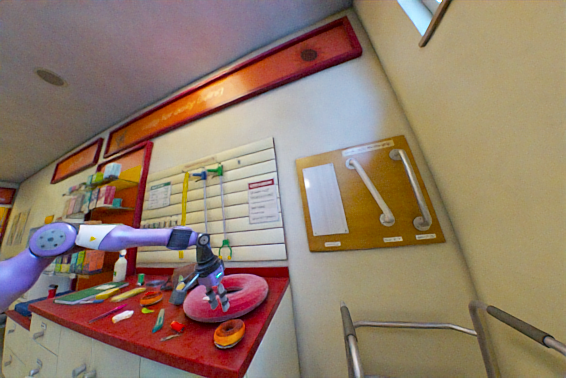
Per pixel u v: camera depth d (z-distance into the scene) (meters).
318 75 1.079
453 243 0.627
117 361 0.432
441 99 0.581
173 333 0.436
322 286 0.757
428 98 0.643
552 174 0.313
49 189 2.444
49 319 0.586
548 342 0.275
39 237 0.211
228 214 1.023
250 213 0.964
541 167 0.332
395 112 0.839
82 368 0.464
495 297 0.490
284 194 0.946
